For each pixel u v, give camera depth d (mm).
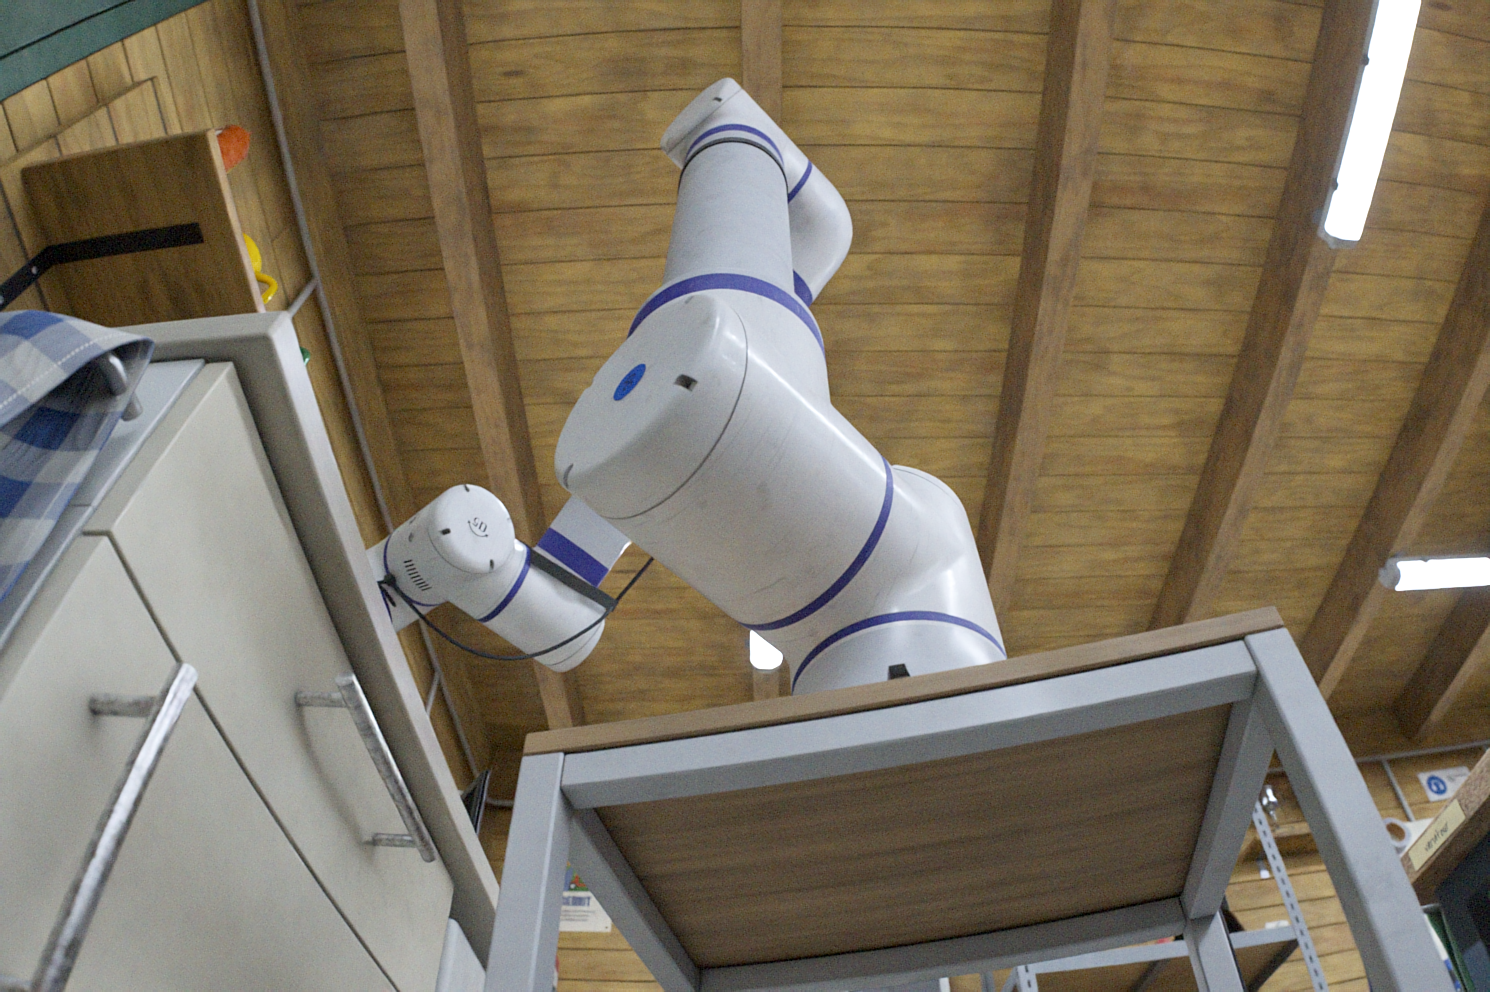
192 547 428
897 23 1654
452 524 955
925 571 645
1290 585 2608
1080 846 570
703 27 1665
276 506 521
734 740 478
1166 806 544
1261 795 2710
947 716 458
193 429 430
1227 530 2242
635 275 2000
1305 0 1565
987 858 575
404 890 693
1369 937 321
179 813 401
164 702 340
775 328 640
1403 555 2297
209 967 409
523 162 1832
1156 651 453
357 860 609
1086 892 613
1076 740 496
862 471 618
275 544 518
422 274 1987
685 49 1690
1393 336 2055
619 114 1772
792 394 588
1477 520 2446
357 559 585
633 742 492
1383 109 1474
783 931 636
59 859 310
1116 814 547
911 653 588
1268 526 2457
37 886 294
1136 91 1718
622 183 1866
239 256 944
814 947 654
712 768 469
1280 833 2553
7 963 270
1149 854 582
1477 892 797
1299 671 419
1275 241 1890
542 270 1989
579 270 1991
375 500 2118
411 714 674
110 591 360
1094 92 1569
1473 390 1952
